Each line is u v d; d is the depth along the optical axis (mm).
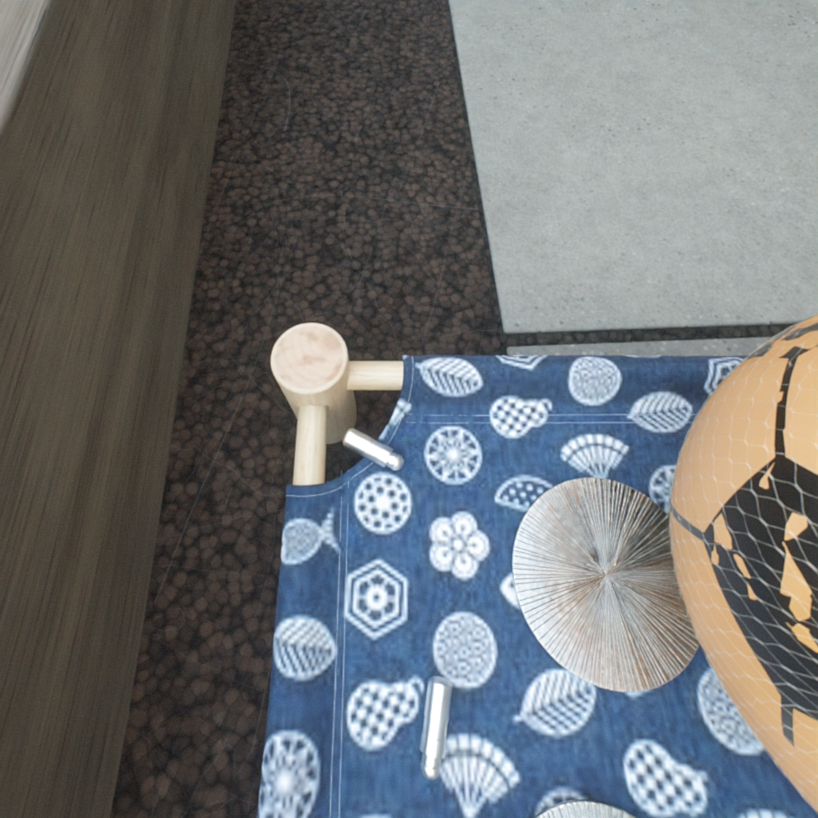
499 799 230
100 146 298
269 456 380
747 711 174
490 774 234
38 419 235
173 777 297
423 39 602
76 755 260
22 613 222
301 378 282
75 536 260
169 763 300
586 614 257
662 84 567
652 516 278
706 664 255
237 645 326
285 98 555
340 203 489
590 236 472
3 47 241
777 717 157
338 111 546
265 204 488
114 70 319
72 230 267
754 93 560
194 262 451
